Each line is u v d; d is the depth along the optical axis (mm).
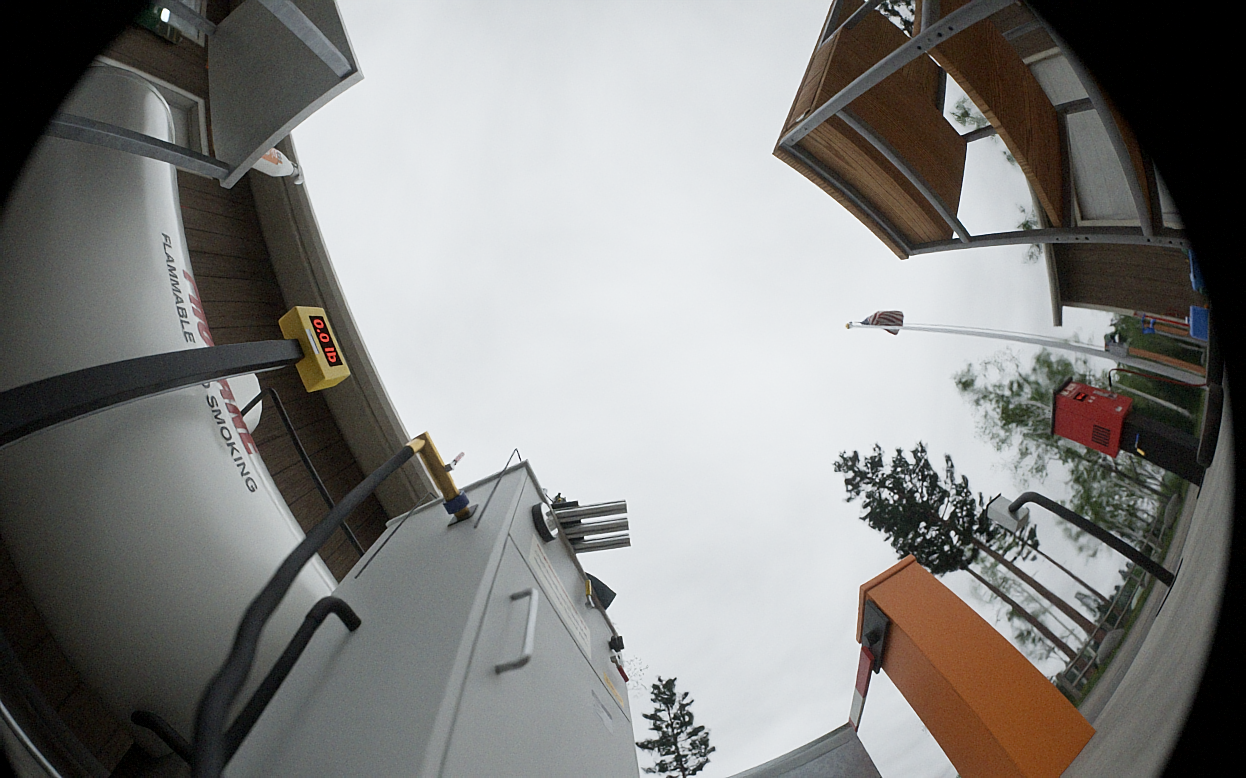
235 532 550
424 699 285
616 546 1005
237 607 498
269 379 1796
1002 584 16924
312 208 1803
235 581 513
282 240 1810
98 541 262
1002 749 391
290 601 635
